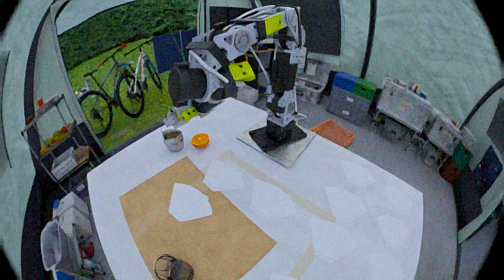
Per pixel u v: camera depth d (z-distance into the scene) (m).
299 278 0.261
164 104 2.447
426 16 0.569
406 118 1.364
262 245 0.329
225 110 0.814
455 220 0.542
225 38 0.238
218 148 0.596
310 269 0.275
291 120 0.574
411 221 0.300
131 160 0.539
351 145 1.642
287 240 0.339
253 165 0.532
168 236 0.334
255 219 0.388
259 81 2.606
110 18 4.015
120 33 4.966
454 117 1.039
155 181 0.466
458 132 0.739
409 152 1.503
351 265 0.261
